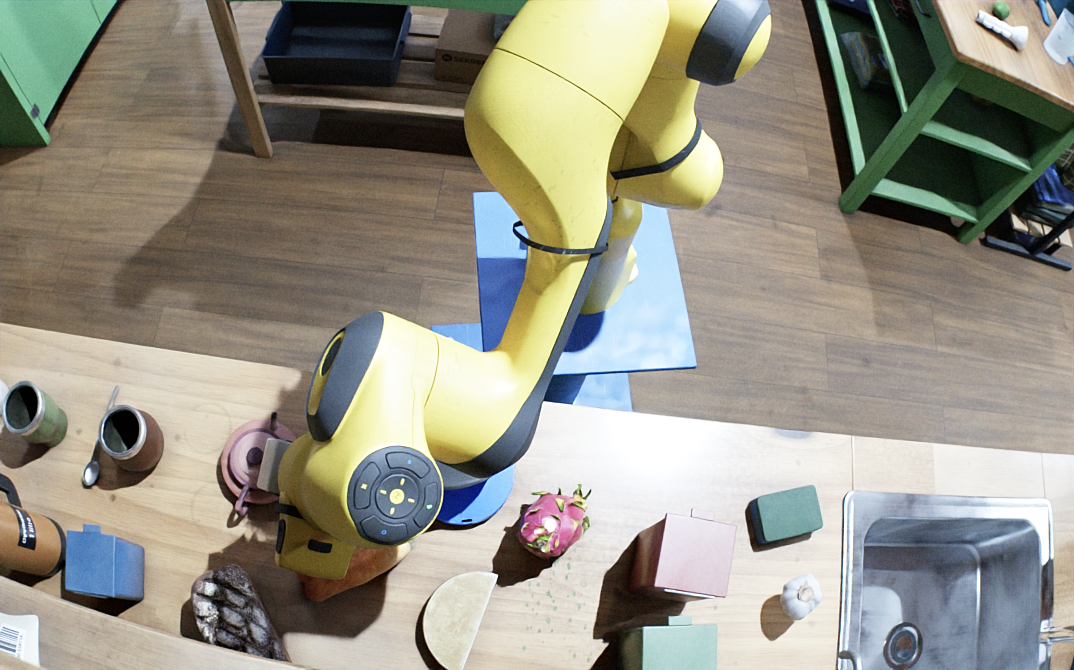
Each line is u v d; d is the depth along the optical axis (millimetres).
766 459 978
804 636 888
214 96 2205
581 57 449
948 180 2226
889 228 2286
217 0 1482
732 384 2001
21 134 1999
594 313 1161
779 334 2077
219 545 855
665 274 1203
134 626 444
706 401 1974
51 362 913
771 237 2204
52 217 1975
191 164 2094
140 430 808
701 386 1989
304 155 2141
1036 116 1647
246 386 939
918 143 2272
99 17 2180
